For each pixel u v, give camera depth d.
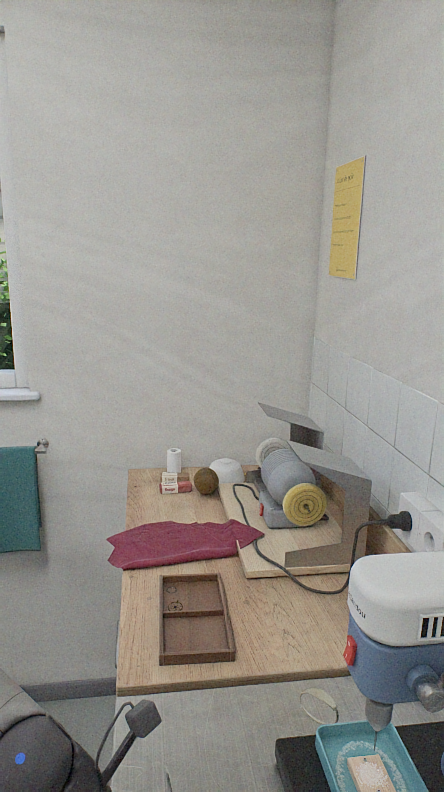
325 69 1.594
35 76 1.498
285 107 1.605
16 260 1.651
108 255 1.641
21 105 1.511
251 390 1.810
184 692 0.887
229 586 1.168
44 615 1.914
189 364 1.759
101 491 1.827
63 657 1.966
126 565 1.217
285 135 1.624
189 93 1.561
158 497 1.578
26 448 1.676
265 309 1.748
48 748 0.505
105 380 1.735
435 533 0.979
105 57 1.509
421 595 0.590
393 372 1.229
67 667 1.979
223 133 1.600
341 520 1.464
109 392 1.747
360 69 1.383
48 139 1.541
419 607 0.583
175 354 1.745
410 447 1.149
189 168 1.611
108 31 1.495
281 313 1.758
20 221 1.585
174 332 1.727
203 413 1.807
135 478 1.704
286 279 1.733
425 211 1.080
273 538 1.323
